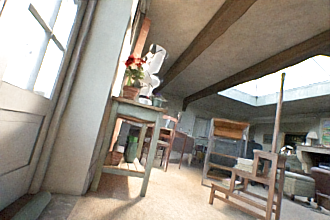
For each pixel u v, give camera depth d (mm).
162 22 3021
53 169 1080
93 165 1358
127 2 1292
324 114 5645
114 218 925
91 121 1163
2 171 729
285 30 2598
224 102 7102
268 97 6040
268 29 2646
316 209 2216
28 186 975
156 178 2025
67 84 1083
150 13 2864
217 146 3806
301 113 6300
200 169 3671
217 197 1480
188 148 3955
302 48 2736
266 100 6089
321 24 2372
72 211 904
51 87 973
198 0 2398
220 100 6948
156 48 1645
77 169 1119
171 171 2693
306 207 2276
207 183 2377
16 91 664
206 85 5626
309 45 2636
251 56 3442
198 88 6099
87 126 1154
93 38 1202
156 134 1398
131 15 1413
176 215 1133
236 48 3291
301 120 6349
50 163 1077
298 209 2073
